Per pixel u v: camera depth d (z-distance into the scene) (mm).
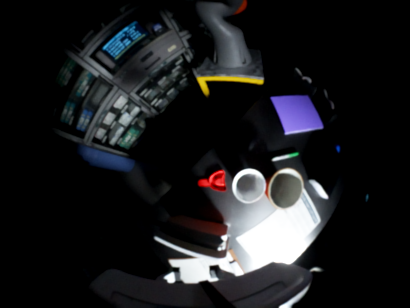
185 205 369
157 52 562
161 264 832
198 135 1410
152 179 1492
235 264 232
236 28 251
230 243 277
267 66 1210
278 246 208
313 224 174
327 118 227
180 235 208
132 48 476
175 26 430
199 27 511
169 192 404
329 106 196
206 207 343
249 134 355
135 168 1679
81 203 1104
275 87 356
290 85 329
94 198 1527
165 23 378
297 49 590
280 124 321
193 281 246
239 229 284
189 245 203
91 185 1706
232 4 106
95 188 1776
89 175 1527
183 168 1364
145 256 834
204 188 363
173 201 388
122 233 943
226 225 284
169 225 251
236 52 360
